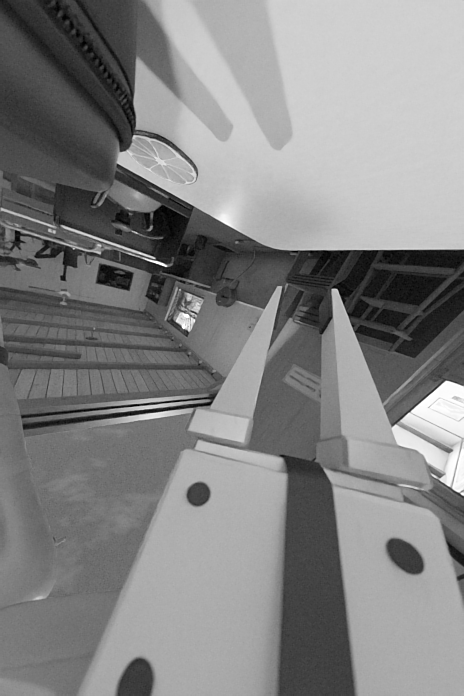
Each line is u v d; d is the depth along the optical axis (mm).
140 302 6558
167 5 71
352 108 86
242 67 83
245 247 2880
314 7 62
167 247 984
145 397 2043
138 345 3532
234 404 74
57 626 65
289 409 2280
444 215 134
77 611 71
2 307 3547
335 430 69
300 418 2168
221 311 3466
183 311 5044
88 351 2955
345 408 70
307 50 72
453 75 67
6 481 215
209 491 52
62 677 53
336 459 61
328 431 76
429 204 128
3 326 2935
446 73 67
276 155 126
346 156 111
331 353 93
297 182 145
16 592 176
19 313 3573
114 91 61
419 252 1507
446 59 64
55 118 57
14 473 224
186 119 119
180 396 2266
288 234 247
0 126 54
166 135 138
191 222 2469
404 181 116
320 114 93
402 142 94
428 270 1120
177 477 56
